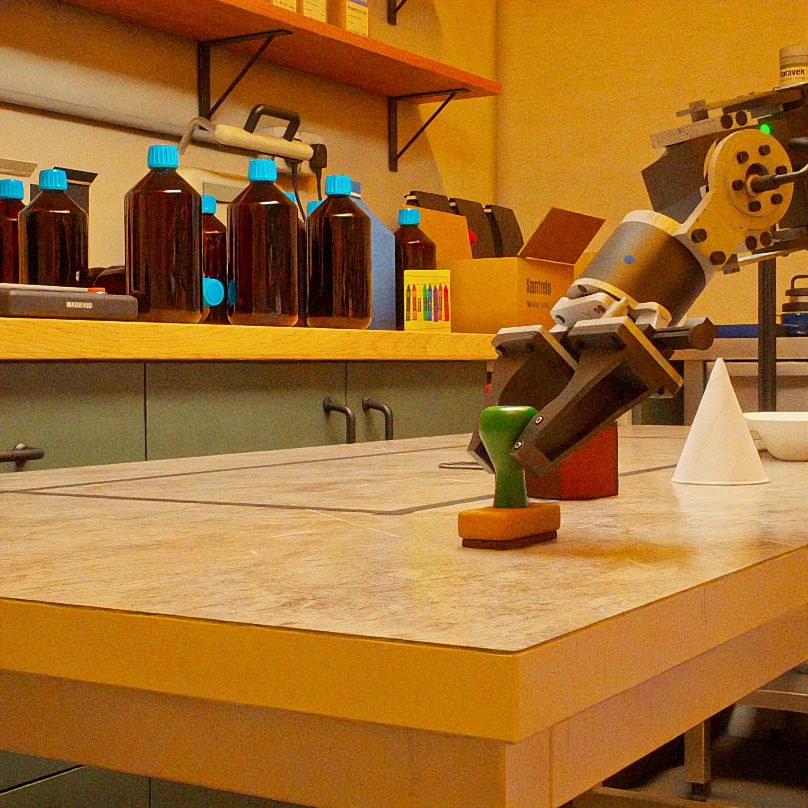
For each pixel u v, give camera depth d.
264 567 0.650
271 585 0.596
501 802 0.471
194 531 0.796
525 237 3.621
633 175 3.469
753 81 3.314
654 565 0.648
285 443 1.851
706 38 3.368
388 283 2.231
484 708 0.461
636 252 0.745
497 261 2.440
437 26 3.402
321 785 0.507
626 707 0.554
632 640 0.533
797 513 0.870
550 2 3.570
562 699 0.483
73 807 1.536
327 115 3.022
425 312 2.230
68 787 1.530
